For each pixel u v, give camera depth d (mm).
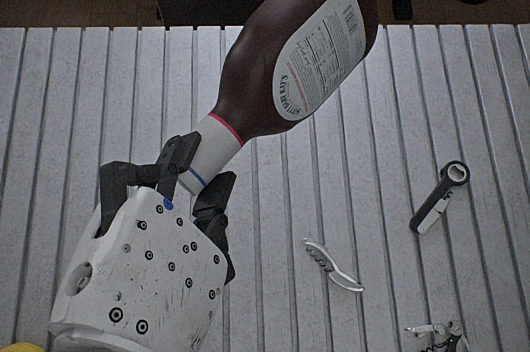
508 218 725
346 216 716
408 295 680
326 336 658
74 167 724
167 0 1010
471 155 758
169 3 1020
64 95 765
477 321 672
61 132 743
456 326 658
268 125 389
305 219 712
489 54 824
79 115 754
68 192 723
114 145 739
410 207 737
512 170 752
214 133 370
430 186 737
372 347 654
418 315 671
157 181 328
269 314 664
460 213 724
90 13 1834
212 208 366
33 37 799
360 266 691
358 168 743
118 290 258
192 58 799
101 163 741
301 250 696
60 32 804
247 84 364
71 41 799
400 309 673
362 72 815
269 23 360
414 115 778
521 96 798
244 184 726
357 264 699
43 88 767
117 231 274
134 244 275
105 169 296
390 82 798
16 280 665
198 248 319
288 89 381
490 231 717
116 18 1831
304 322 662
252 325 658
